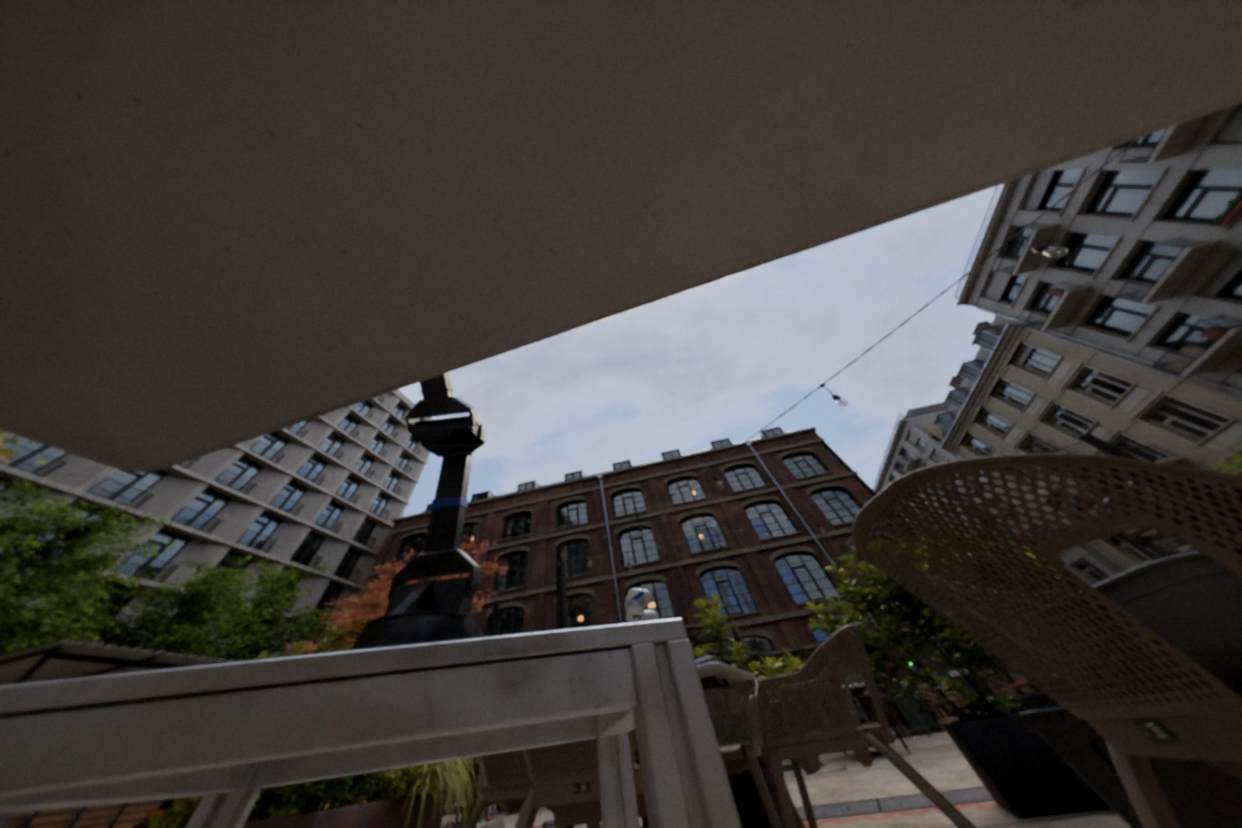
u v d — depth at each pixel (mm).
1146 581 480
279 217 177
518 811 1530
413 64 145
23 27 127
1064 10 155
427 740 487
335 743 200
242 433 275
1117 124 190
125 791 319
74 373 224
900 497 622
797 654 9624
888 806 2209
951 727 2025
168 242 179
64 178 158
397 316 221
